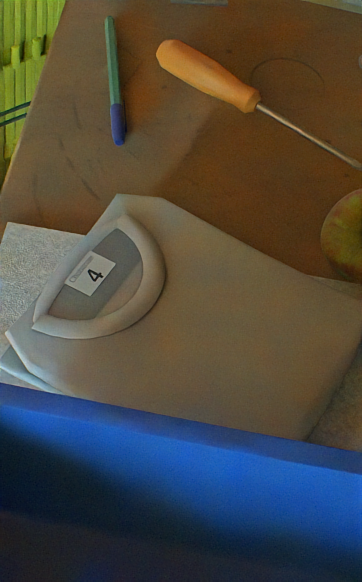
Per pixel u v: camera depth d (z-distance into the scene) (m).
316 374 0.872
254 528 0.782
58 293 0.893
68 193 0.984
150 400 0.847
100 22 1.106
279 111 1.059
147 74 1.071
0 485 0.793
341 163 1.029
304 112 1.061
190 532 0.795
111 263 0.912
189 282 0.911
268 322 0.895
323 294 0.915
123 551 0.804
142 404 0.845
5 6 1.688
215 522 0.784
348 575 0.802
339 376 0.878
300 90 1.076
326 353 0.884
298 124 1.051
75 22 1.103
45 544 0.802
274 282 0.916
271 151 1.030
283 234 0.979
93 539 0.807
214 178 1.007
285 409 0.853
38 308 0.882
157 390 0.853
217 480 0.754
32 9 1.721
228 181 1.006
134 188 0.993
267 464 0.736
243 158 1.023
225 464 0.742
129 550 0.805
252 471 0.743
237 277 0.916
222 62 1.088
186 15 1.121
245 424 0.843
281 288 0.914
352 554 0.786
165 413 0.843
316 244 0.976
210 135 1.035
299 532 0.778
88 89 1.054
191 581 0.796
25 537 0.803
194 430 0.738
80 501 0.791
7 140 1.890
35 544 0.801
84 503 0.792
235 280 0.915
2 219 0.963
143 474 0.761
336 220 0.920
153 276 0.907
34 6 1.719
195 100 1.057
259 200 0.997
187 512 0.781
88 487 0.779
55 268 0.935
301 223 0.987
